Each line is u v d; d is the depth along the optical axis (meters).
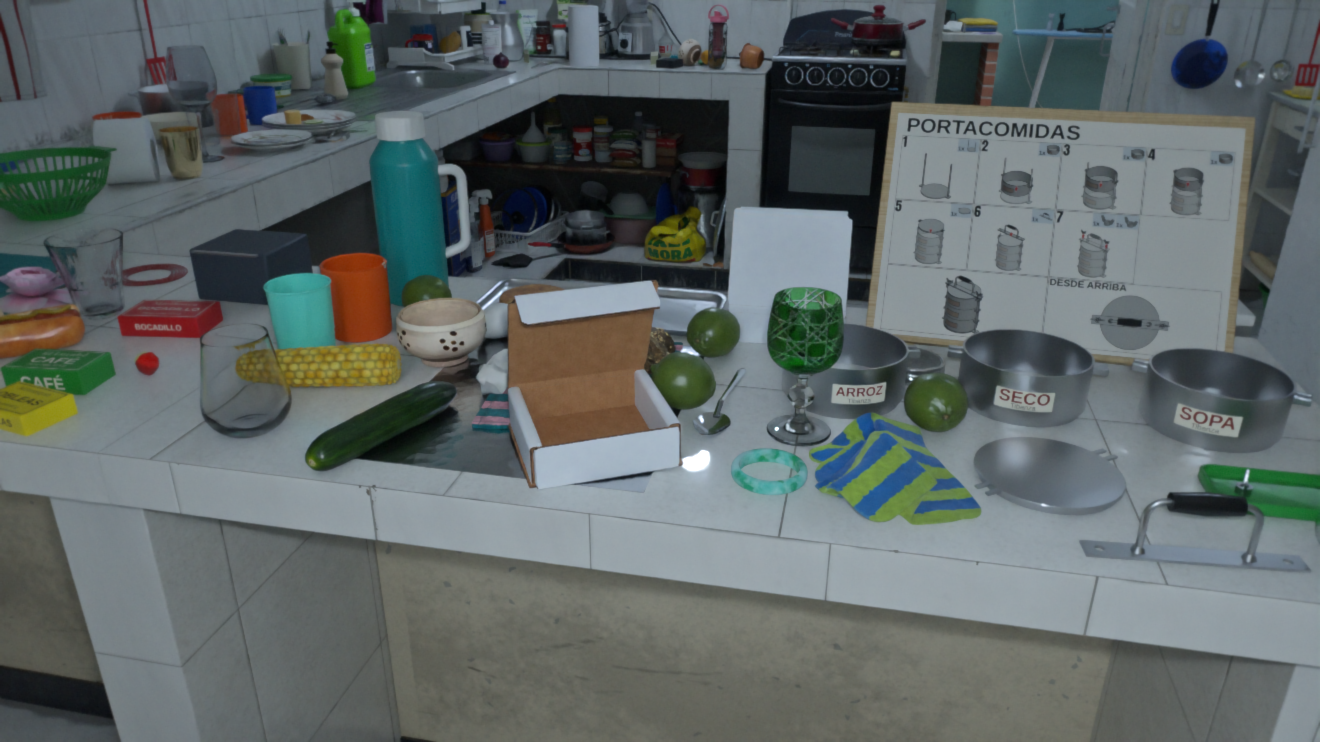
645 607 1.497
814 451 0.947
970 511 0.865
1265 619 0.765
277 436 0.996
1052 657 1.377
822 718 1.510
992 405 1.029
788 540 0.830
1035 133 1.193
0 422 1.001
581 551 0.882
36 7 2.351
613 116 4.543
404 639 1.634
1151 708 1.167
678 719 1.574
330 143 2.442
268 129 2.620
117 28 2.607
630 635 1.526
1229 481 0.912
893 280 1.217
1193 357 1.070
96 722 1.868
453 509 0.895
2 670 1.887
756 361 1.180
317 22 3.528
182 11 2.843
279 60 3.232
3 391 1.037
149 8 2.714
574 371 1.000
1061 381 0.997
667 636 1.511
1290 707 0.836
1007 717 1.434
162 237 1.815
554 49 4.478
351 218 2.678
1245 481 0.876
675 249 4.196
